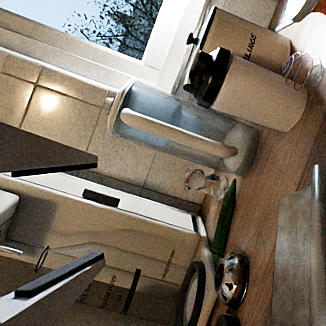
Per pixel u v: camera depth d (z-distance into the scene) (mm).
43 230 516
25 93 645
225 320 338
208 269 458
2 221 462
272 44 500
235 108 378
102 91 666
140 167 689
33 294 86
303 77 419
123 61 769
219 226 480
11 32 708
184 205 710
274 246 330
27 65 641
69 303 94
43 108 652
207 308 416
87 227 526
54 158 97
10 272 555
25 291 86
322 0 301
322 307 199
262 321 301
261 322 302
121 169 684
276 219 348
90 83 662
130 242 538
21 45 713
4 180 502
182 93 699
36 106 649
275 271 309
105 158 677
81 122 665
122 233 535
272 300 296
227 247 463
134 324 541
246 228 420
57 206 517
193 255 557
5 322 73
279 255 312
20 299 85
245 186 483
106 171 680
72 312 517
